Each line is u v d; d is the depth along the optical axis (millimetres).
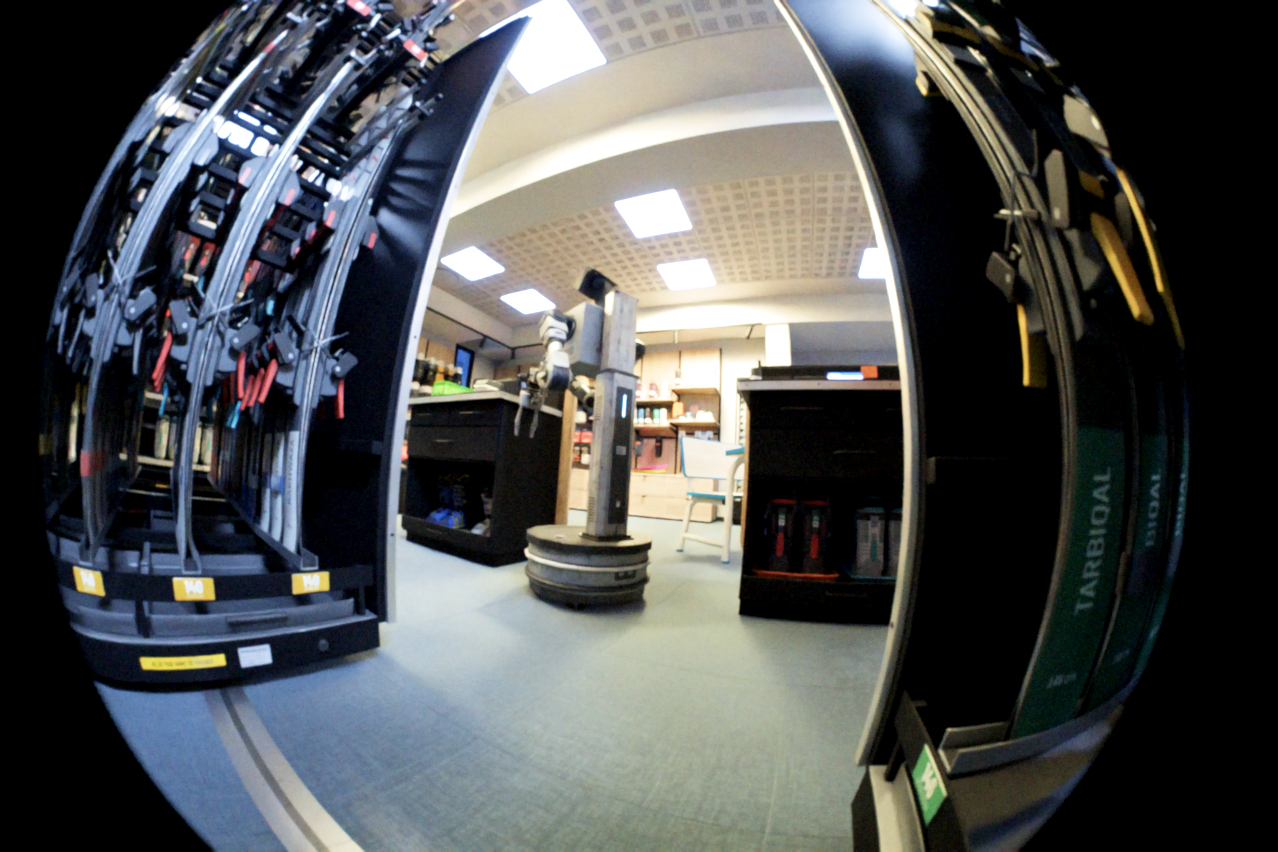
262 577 494
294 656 512
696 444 2873
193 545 437
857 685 700
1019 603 267
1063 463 175
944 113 343
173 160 243
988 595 292
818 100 1579
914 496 372
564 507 2259
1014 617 267
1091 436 148
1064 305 163
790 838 292
